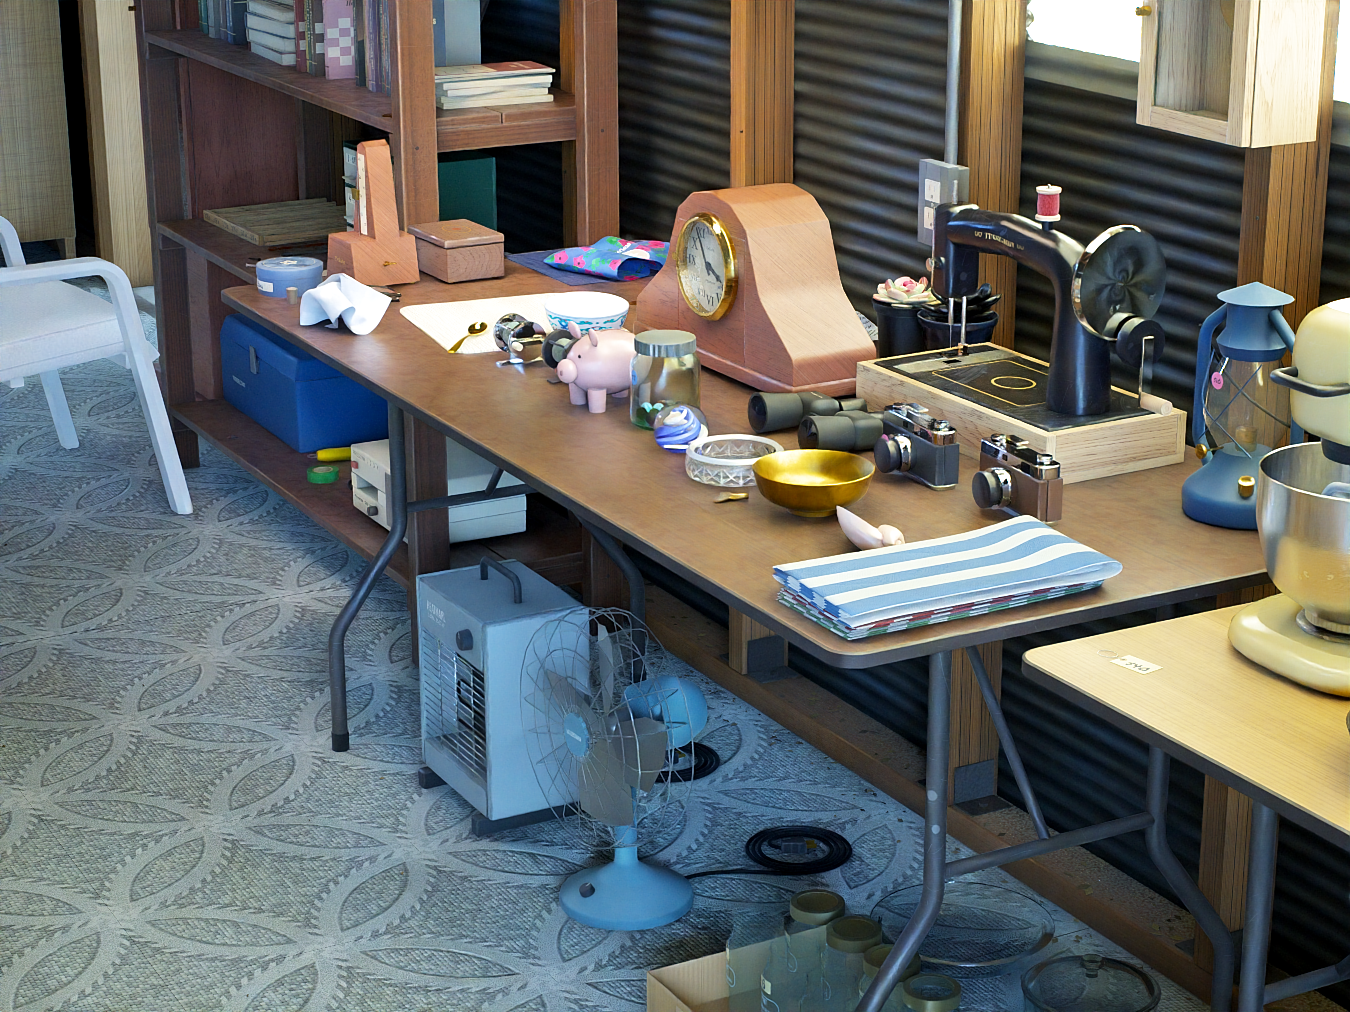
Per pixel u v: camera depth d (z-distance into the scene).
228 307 5.846
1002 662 3.843
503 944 3.550
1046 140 3.565
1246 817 3.305
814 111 4.076
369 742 4.224
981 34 3.523
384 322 3.838
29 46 7.340
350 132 5.736
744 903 3.665
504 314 3.867
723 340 3.502
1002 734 2.976
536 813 3.912
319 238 5.321
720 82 4.329
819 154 4.083
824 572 2.662
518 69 4.463
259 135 5.808
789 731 4.260
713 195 3.465
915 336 3.568
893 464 3.052
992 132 3.576
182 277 5.561
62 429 5.813
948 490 3.038
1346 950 3.265
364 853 3.826
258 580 4.983
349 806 3.986
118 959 3.514
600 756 3.600
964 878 3.738
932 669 2.786
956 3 3.508
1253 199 3.066
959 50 3.531
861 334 3.421
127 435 5.938
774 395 3.260
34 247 7.899
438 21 4.531
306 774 4.102
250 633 4.707
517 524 4.741
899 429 3.093
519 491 4.218
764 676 4.364
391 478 4.110
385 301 3.778
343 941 3.561
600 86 4.391
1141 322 3.025
